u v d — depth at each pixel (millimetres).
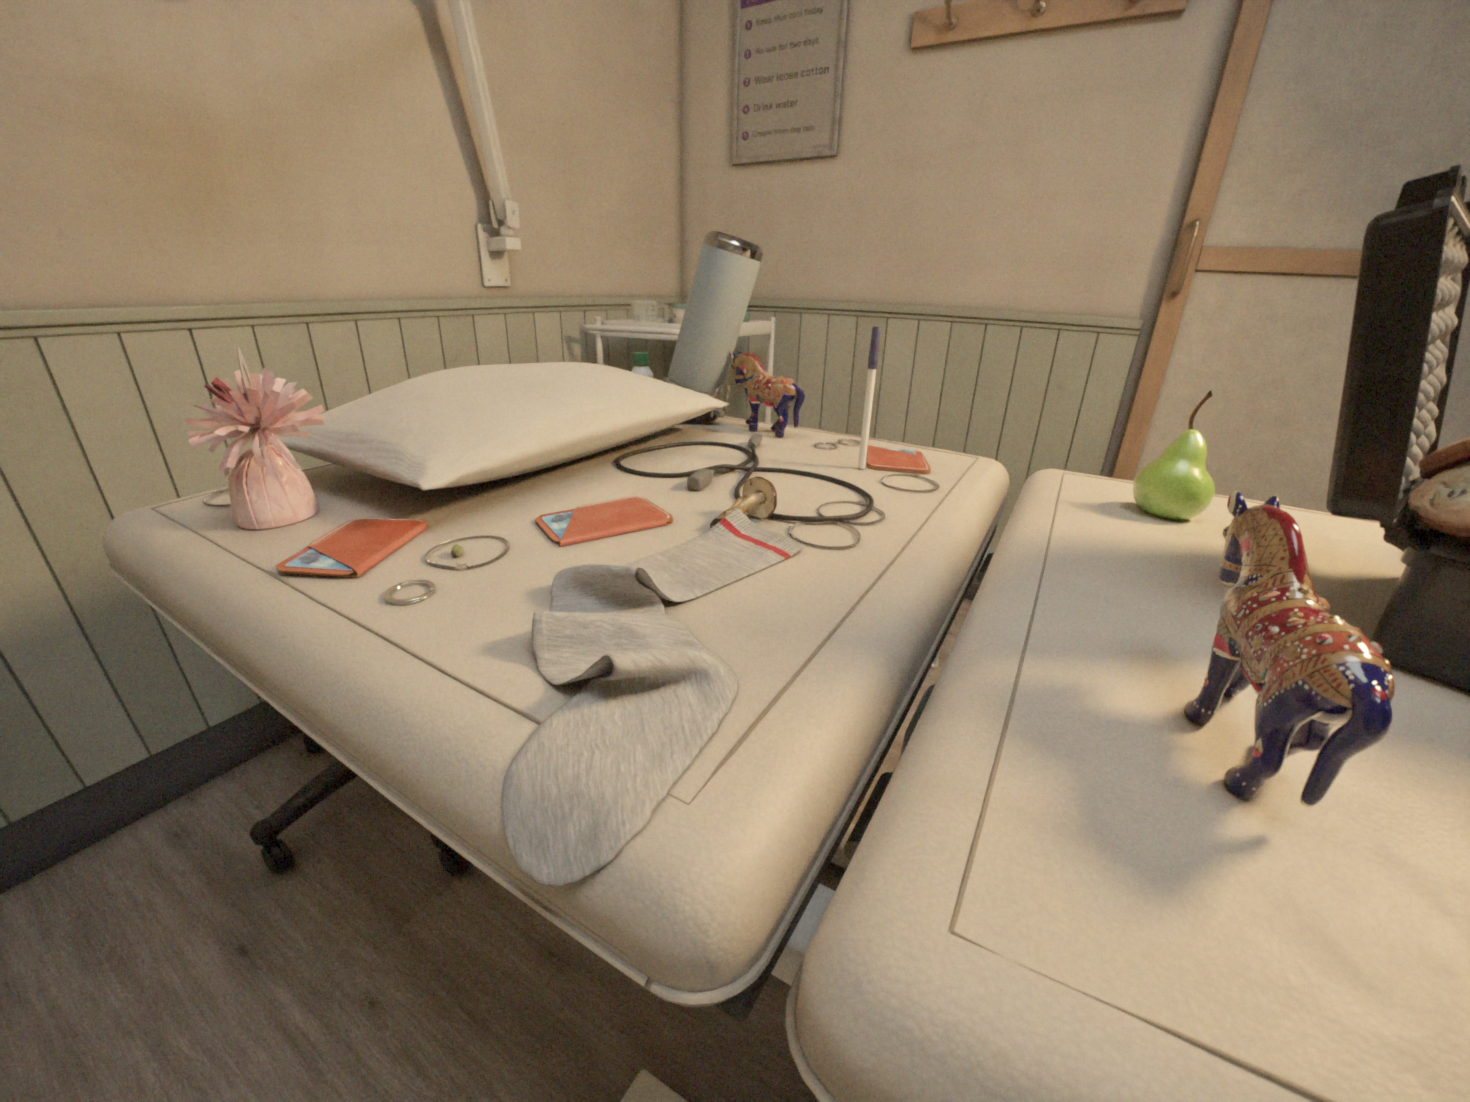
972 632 354
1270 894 182
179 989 752
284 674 316
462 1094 668
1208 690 252
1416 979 155
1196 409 505
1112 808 217
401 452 455
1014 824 212
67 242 771
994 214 1468
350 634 318
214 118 872
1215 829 206
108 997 736
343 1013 741
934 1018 156
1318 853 195
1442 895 178
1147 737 253
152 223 844
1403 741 247
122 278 831
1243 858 194
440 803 249
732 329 766
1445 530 285
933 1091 150
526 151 1371
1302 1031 145
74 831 924
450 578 378
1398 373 271
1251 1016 149
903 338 1696
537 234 1463
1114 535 480
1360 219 1099
